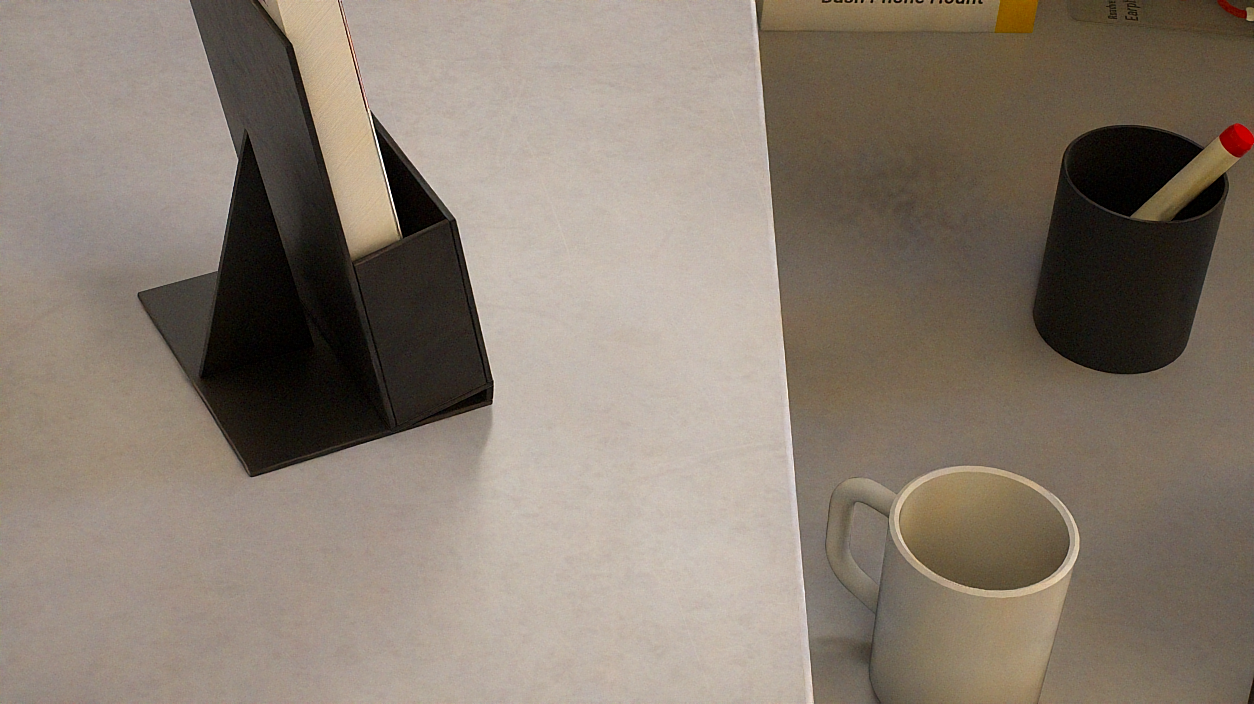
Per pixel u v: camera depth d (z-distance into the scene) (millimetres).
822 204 1488
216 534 862
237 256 891
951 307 1425
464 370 898
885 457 1330
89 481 878
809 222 1475
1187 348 1410
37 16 1083
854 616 1244
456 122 1045
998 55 1613
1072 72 1604
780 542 875
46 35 1073
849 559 1225
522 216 1001
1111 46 1628
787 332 1400
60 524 862
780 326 962
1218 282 1455
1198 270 1362
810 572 1265
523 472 893
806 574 1264
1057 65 1609
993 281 1444
